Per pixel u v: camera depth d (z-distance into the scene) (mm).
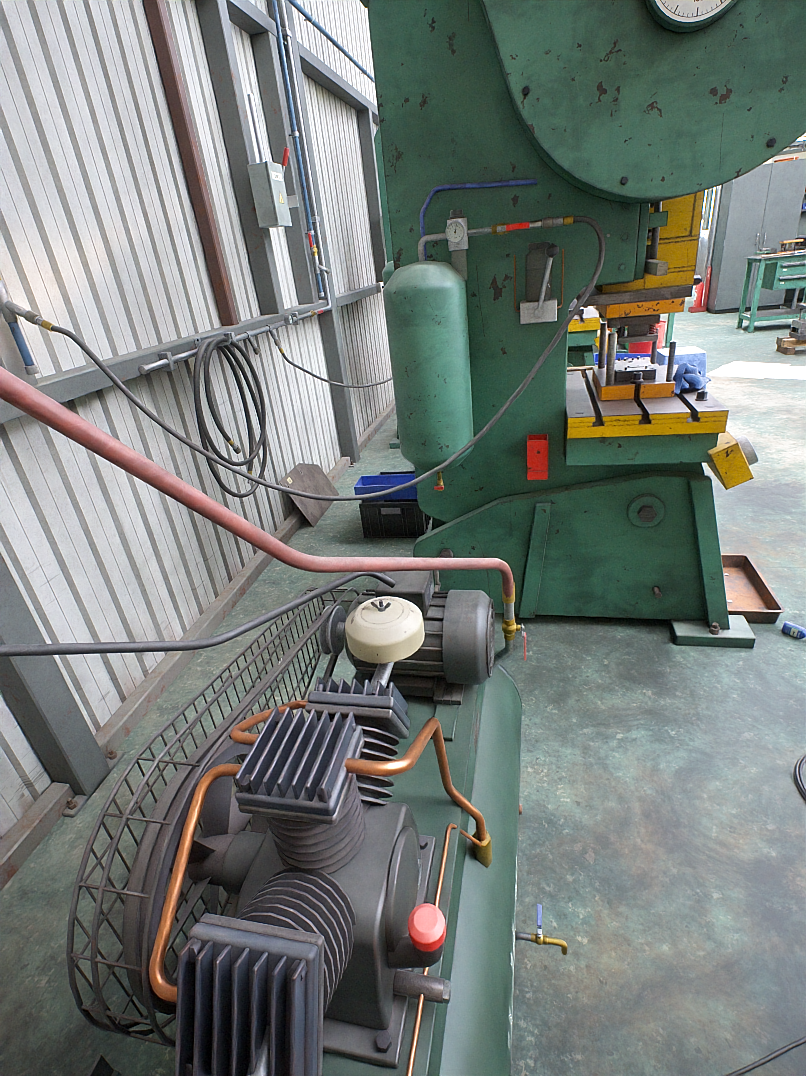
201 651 2121
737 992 1012
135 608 1881
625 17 1110
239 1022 437
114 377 1316
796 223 7342
